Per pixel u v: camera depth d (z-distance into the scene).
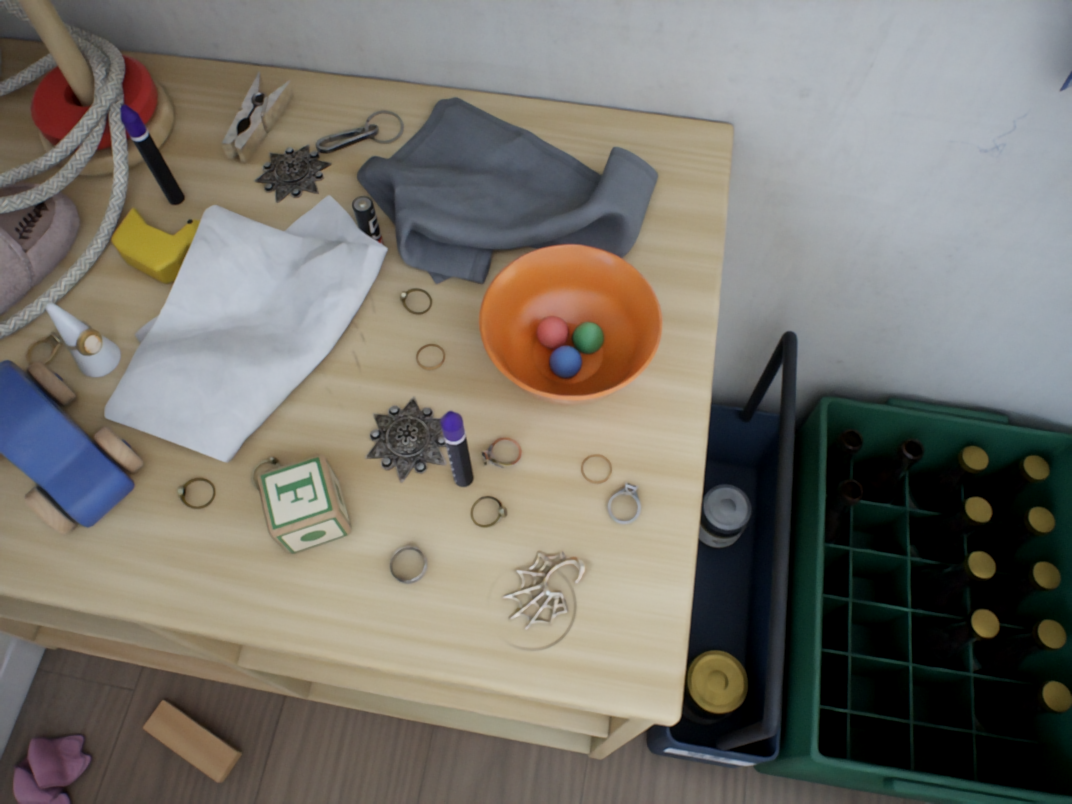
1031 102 0.574
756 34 0.568
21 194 0.535
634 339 0.524
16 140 0.635
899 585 0.993
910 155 0.639
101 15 0.655
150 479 0.506
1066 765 0.828
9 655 0.972
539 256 0.523
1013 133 0.601
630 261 0.579
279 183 0.609
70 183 0.614
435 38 0.621
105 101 0.572
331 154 0.625
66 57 0.566
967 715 0.911
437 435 0.518
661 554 0.484
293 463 0.469
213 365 0.519
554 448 0.515
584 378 0.528
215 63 0.671
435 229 0.554
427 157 0.621
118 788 0.968
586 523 0.493
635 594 0.474
